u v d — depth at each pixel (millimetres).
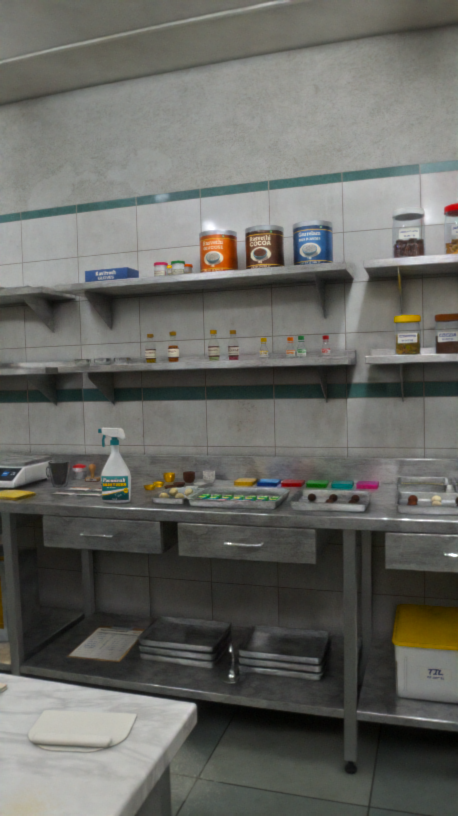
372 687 2133
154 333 2757
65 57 2498
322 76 2469
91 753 740
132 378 2802
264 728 2286
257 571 2685
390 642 2488
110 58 2523
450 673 1993
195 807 1860
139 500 2281
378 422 2494
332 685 2158
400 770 2006
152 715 825
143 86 2698
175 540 2253
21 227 2925
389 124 2405
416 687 2031
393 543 1898
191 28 2316
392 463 2466
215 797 1904
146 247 2742
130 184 2746
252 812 1831
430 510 1922
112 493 2228
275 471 2610
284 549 2002
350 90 2440
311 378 2563
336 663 2323
